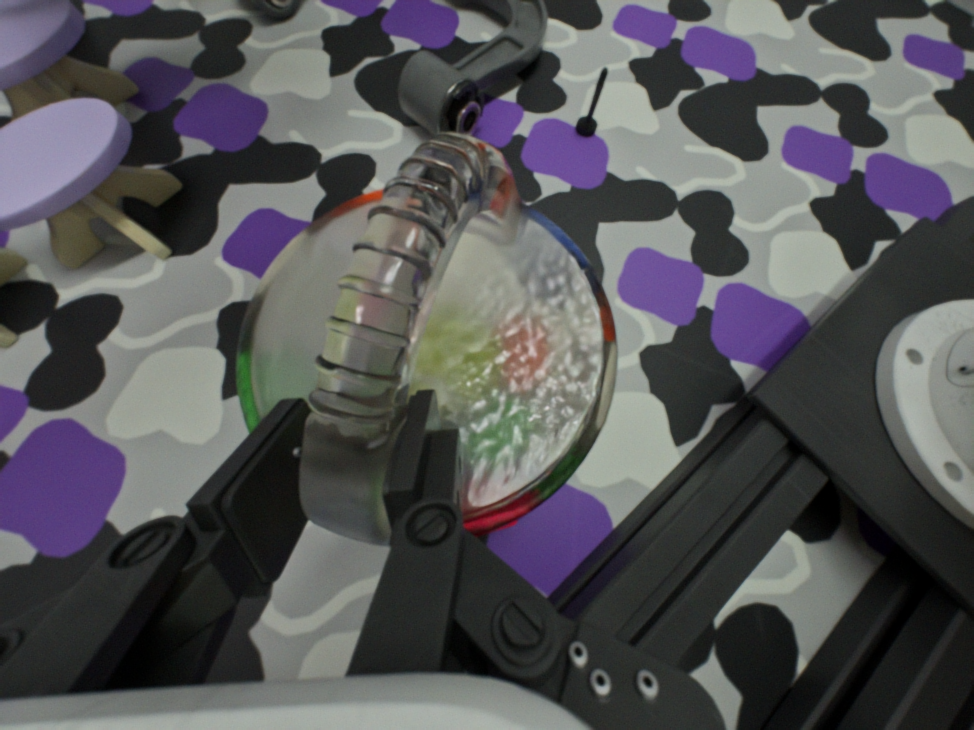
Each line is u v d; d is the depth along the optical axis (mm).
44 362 213
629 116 292
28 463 195
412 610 50
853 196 274
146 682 62
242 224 247
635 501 200
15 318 221
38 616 57
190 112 277
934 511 160
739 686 175
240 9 316
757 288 246
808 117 299
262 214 250
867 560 195
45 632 50
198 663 64
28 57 215
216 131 272
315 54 302
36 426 201
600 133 285
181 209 249
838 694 162
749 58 319
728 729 170
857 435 169
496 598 56
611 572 159
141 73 288
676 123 291
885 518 158
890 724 141
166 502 192
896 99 309
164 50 297
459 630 54
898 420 165
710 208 265
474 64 275
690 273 247
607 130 286
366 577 184
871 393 176
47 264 233
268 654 173
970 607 150
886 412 170
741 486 166
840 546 196
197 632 68
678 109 296
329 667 172
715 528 166
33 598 176
